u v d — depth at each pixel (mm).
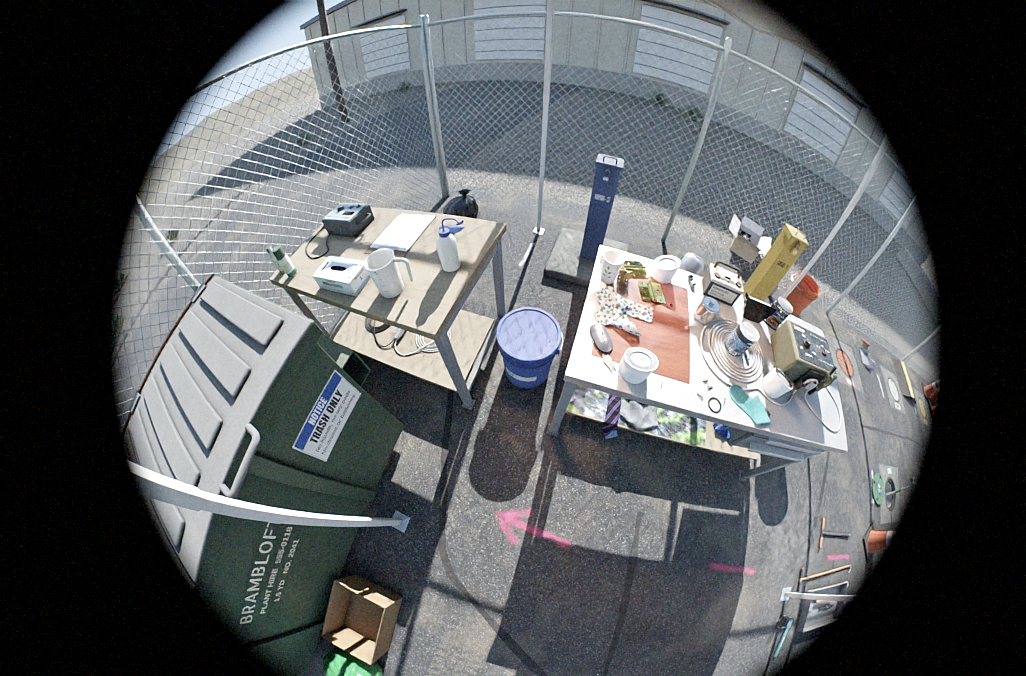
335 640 641
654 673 698
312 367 710
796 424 709
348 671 536
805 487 1176
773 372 753
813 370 688
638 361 771
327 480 812
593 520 1224
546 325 1405
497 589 1028
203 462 380
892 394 1465
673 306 980
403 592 977
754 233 2508
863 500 984
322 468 807
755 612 793
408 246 1139
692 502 1240
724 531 1124
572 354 862
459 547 1139
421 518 1206
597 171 1524
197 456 384
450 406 1548
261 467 518
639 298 995
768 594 839
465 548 1138
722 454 1376
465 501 1270
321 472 803
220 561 323
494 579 1057
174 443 366
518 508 1260
